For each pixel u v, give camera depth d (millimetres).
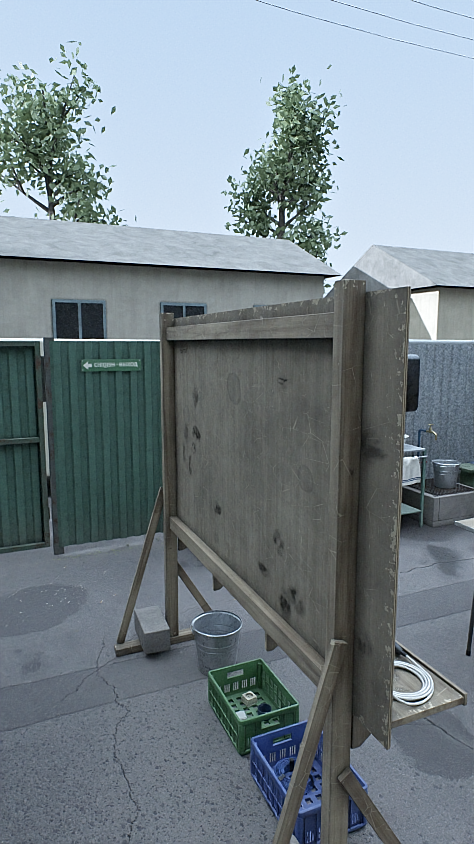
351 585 1538
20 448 4414
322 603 1721
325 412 1642
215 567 2472
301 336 1657
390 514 1390
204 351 2577
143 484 4828
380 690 1470
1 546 4471
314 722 1522
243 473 2235
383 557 1426
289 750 2315
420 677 1632
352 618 1555
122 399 4636
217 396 2455
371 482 1455
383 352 1379
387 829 1695
